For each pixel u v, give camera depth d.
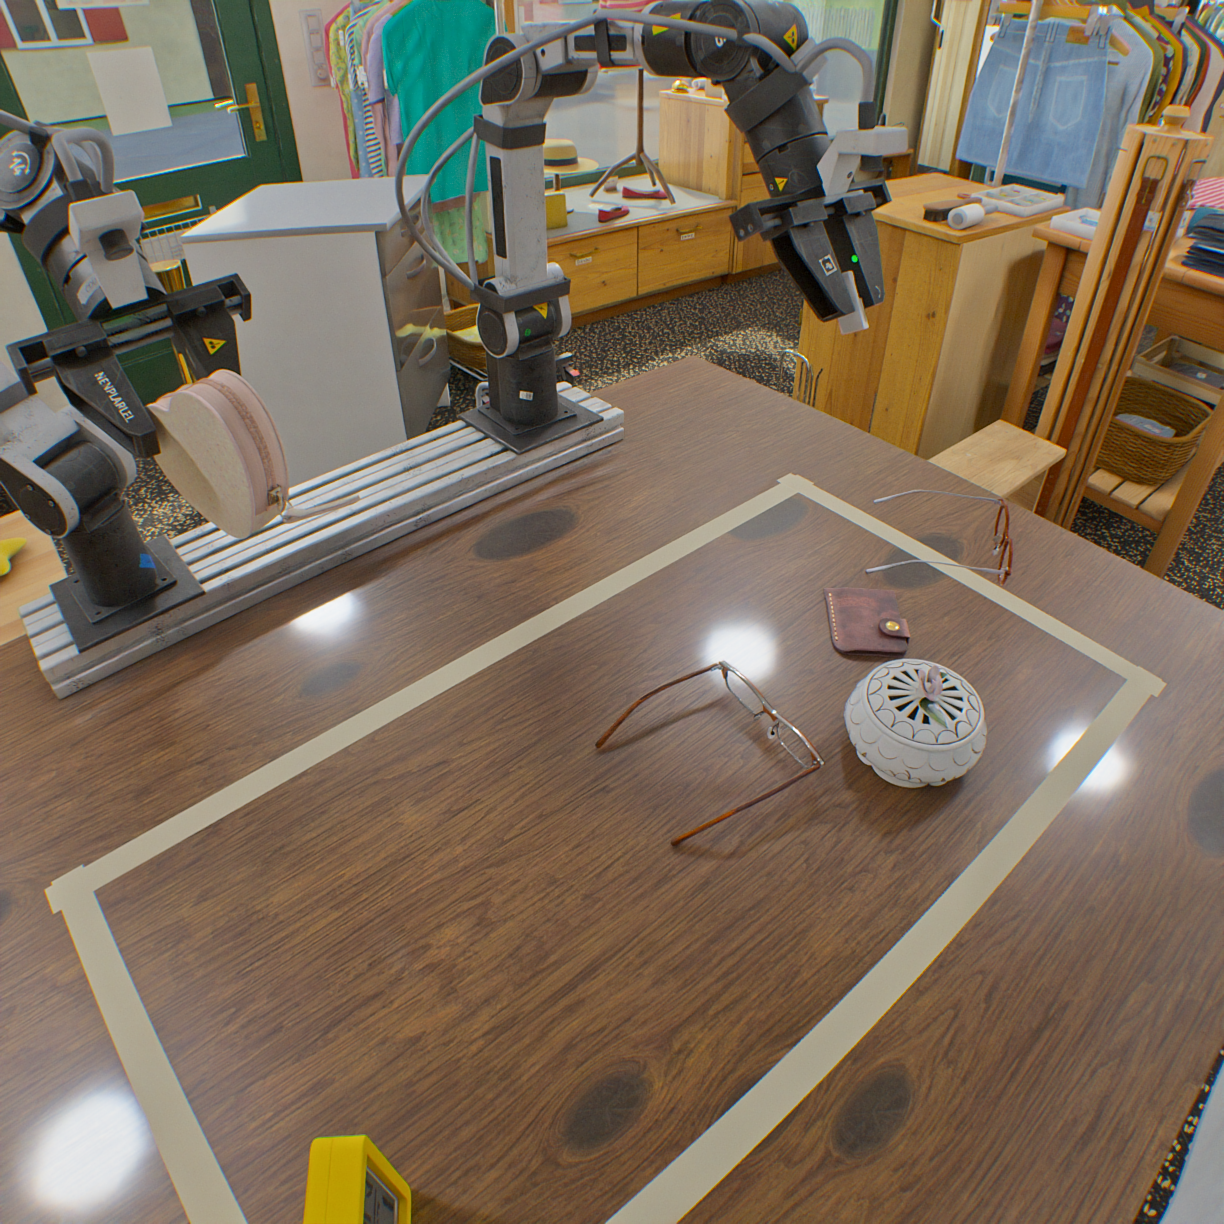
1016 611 0.808
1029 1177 0.428
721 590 0.834
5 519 1.671
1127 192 1.665
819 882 0.585
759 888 0.582
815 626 0.793
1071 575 0.854
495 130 0.772
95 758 0.667
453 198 2.949
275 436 0.451
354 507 0.878
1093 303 1.843
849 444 1.059
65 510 0.650
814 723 0.700
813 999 0.518
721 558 0.873
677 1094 0.474
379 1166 0.371
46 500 0.644
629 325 3.682
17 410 0.647
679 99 3.748
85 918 0.553
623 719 0.685
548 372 0.959
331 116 3.016
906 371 2.172
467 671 0.749
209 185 2.871
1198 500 1.999
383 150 2.689
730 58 0.545
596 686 0.734
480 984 0.528
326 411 2.463
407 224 0.755
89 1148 0.439
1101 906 0.559
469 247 0.860
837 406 2.417
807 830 0.619
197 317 0.487
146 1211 0.416
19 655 0.764
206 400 0.423
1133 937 0.539
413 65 2.464
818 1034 0.500
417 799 0.642
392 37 2.369
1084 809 0.625
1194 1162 0.418
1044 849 0.598
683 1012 0.514
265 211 2.254
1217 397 2.282
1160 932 0.541
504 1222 0.419
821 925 0.559
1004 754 0.670
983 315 2.135
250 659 0.760
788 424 1.098
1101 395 1.843
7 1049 0.480
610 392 1.168
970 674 0.742
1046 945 0.539
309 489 0.912
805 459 1.028
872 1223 0.415
